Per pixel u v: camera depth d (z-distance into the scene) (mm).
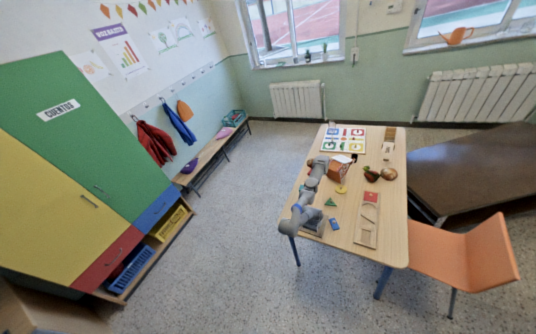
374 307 1380
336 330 1339
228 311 1568
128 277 1826
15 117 1115
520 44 1825
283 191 2353
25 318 1176
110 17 1786
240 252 1911
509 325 1212
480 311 1271
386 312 1349
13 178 1138
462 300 1320
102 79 1784
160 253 2032
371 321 1333
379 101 2613
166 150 2355
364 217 1136
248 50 2982
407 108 2521
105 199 1518
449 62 2074
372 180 1275
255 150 3107
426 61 2141
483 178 1434
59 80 1231
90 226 1462
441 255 1172
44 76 1181
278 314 1476
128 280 1873
